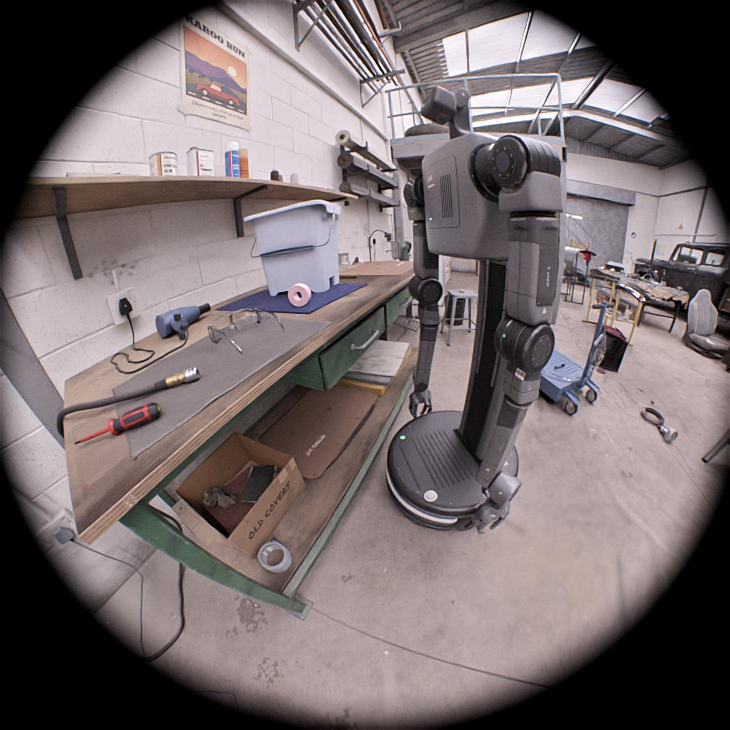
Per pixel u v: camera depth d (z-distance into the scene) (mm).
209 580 587
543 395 1556
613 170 5113
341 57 1273
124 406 294
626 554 459
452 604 534
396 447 1013
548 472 974
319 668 361
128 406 295
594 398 1316
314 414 1280
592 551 534
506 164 282
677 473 626
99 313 507
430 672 338
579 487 826
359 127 1884
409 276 1107
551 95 3486
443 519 743
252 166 991
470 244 469
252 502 730
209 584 572
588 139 4807
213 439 311
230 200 945
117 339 585
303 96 1102
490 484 567
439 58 2719
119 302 550
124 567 483
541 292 351
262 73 760
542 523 737
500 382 709
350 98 1601
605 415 1203
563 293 4493
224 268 1028
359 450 1090
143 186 429
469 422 932
